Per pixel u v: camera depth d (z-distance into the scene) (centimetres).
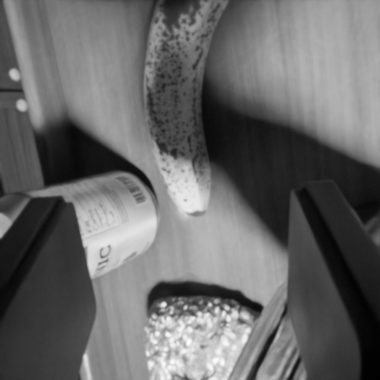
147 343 29.7
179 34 23.6
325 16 22.3
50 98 33.2
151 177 30.9
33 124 32.6
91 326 8.9
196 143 25.5
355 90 22.1
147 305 33.5
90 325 8.8
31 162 129.6
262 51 24.5
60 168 33.5
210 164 27.8
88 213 24.6
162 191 30.5
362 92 22.0
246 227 27.2
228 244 28.2
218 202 28.0
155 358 28.8
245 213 27.0
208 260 29.4
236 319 26.5
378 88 21.6
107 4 30.2
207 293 29.9
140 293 33.7
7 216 22.1
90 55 32.0
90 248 24.2
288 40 23.6
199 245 29.6
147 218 28.6
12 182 123.1
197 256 29.8
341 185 23.4
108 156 32.9
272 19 23.9
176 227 30.4
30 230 6.9
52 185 25.7
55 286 7.0
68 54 33.3
